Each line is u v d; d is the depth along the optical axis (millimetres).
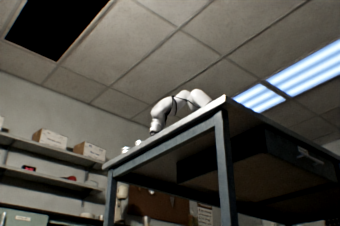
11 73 3768
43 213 2805
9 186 3321
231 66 3662
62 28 3172
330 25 3156
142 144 1629
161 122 2017
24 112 3712
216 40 3319
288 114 4525
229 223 1101
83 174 3887
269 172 1603
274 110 4437
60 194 3622
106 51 3455
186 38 3295
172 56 3521
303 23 3133
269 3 2934
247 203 2417
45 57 3521
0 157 3371
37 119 3779
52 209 3506
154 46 3391
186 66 3660
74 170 3834
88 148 3776
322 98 4199
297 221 2668
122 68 3690
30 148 3504
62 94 4110
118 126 4487
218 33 3238
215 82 3910
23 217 2699
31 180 3446
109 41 3330
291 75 3787
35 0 2896
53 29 3183
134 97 4174
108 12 3016
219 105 1303
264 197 1935
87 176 3895
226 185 1163
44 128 3792
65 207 3603
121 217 3987
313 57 3528
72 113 4103
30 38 3286
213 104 1323
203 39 3307
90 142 4112
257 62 3606
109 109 4414
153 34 3248
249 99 4200
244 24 3140
